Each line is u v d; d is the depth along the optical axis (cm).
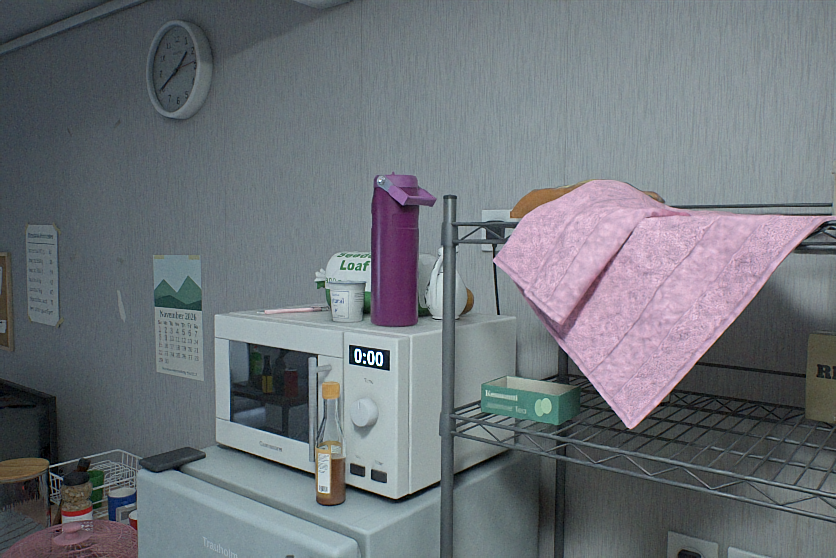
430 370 108.7
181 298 214.7
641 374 81.4
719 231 76.0
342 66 167.1
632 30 122.8
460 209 147.8
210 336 206.4
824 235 105.9
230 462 124.8
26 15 248.4
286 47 179.2
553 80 132.8
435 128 150.8
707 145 115.9
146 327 228.4
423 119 152.7
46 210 269.4
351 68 165.3
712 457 118.0
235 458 127.0
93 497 208.9
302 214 178.6
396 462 103.5
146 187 224.0
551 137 133.6
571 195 90.4
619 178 125.6
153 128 219.7
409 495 109.7
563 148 132.2
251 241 192.1
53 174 264.2
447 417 101.4
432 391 109.3
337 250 171.4
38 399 241.1
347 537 95.5
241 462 124.8
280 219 184.1
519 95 137.5
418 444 107.2
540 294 87.6
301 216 178.9
